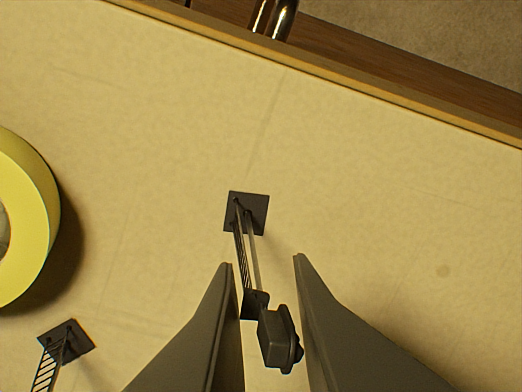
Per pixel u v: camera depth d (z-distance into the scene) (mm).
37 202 216
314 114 234
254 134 235
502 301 258
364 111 235
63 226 240
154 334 254
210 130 233
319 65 235
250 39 234
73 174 235
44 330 251
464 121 238
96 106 229
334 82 232
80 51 223
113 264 245
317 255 249
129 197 238
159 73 227
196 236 244
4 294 224
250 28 441
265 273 250
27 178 213
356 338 142
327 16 1111
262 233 245
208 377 136
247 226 230
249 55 227
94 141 232
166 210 240
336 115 234
